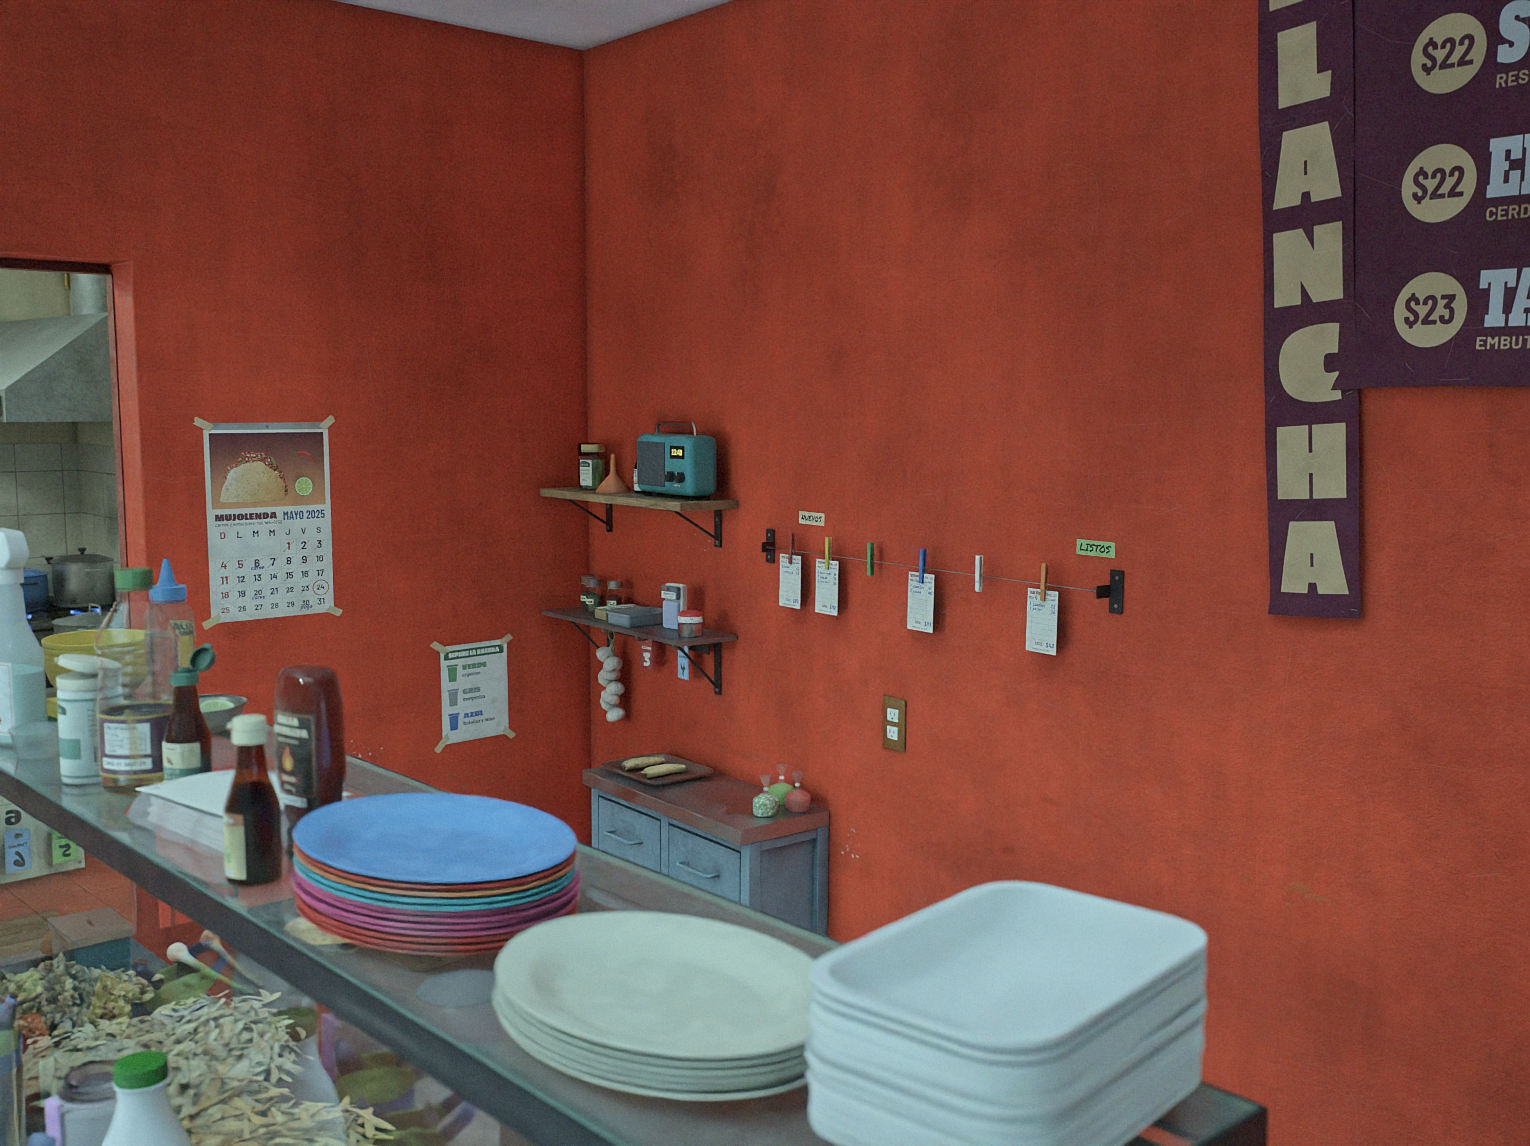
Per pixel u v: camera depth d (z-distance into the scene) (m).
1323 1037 2.463
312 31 3.490
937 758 3.127
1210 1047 2.640
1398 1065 2.363
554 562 4.086
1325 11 2.320
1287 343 2.409
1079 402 2.762
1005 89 2.849
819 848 3.407
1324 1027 2.460
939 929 0.884
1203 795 2.611
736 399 3.580
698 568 3.755
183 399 3.366
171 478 3.365
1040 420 2.839
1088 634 2.785
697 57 3.603
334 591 3.656
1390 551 2.309
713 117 3.571
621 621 3.762
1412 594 2.286
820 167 3.281
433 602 3.844
